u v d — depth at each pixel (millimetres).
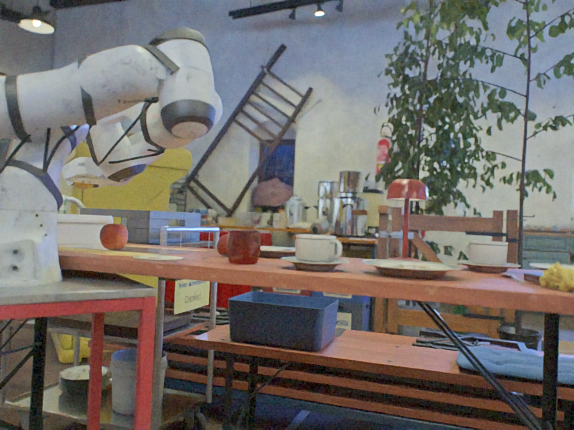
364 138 6221
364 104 6233
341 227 4338
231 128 6837
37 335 1643
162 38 918
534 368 1274
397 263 1018
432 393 1761
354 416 1853
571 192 5461
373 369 1369
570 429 1412
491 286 813
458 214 5830
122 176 1220
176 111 888
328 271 948
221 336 1594
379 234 3565
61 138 955
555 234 5040
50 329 1755
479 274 1022
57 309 852
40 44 7695
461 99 5851
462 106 3454
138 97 892
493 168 3174
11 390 2340
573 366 1302
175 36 923
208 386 1955
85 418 1701
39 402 1650
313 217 6414
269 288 3918
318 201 5951
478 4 3295
